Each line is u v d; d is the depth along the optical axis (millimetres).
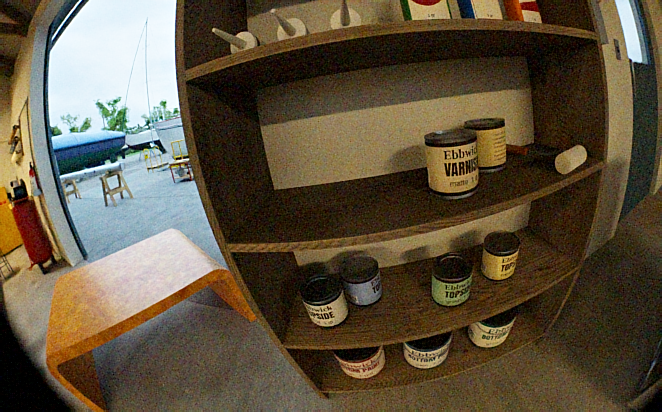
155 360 423
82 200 3165
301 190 602
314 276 525
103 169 2904
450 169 393
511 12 409
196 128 326
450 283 432
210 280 760
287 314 480
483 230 678
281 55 316
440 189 413
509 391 311
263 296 404
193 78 304
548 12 431
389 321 449
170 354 507
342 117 619
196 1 319
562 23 394
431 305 474
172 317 778
